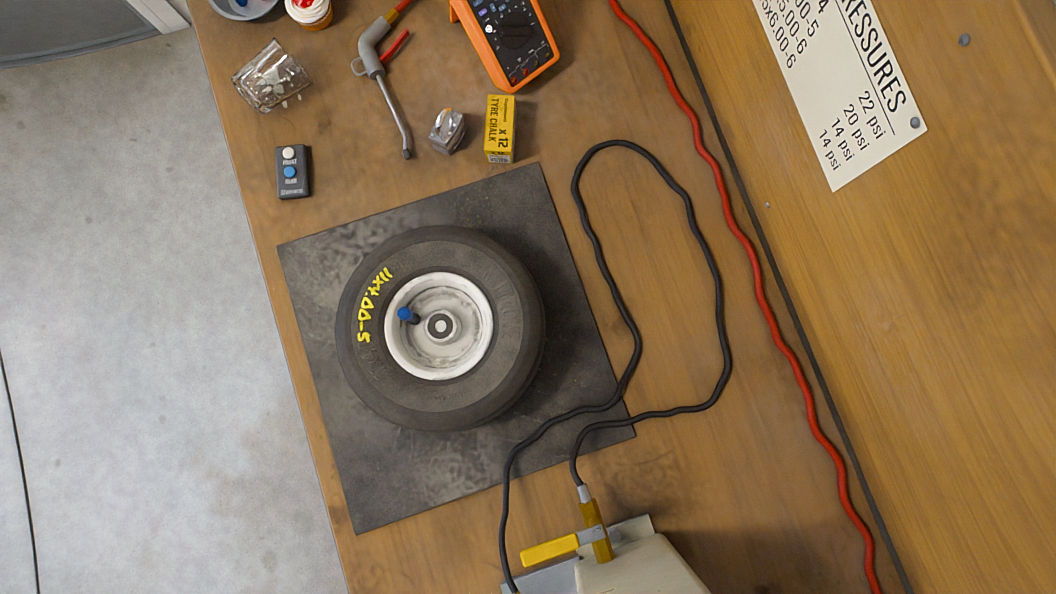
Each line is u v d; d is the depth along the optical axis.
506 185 0.915
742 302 0.887
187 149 1.837
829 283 0.765
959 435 0.618
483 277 0.796
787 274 0.869
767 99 0.766
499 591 0.832
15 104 1.863
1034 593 0.607
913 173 0.557
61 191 1.822
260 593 1.642
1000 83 0.446
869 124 0.592
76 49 1.885
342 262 0.900
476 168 0.925
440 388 0.776
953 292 0.557
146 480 1.691
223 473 1.691
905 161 0.562
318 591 1.641
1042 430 0.517
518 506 0.848
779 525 0.840
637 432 0.861
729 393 0.868
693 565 0.834
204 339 1.749
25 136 1.848
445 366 0.808
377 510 0.846
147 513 1.678
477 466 0.852
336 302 0.891
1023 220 0.464
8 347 1.753
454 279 0.801
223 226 1.799
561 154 0.926
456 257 0.798
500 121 0.882
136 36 1.890
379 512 0.845
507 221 0.906
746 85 0.806
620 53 0.949
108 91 1.868
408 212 0.910
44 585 1.657
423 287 0.812
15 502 1.689
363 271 0.797
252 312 1.758
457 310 0.827
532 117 0.936
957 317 0.563
